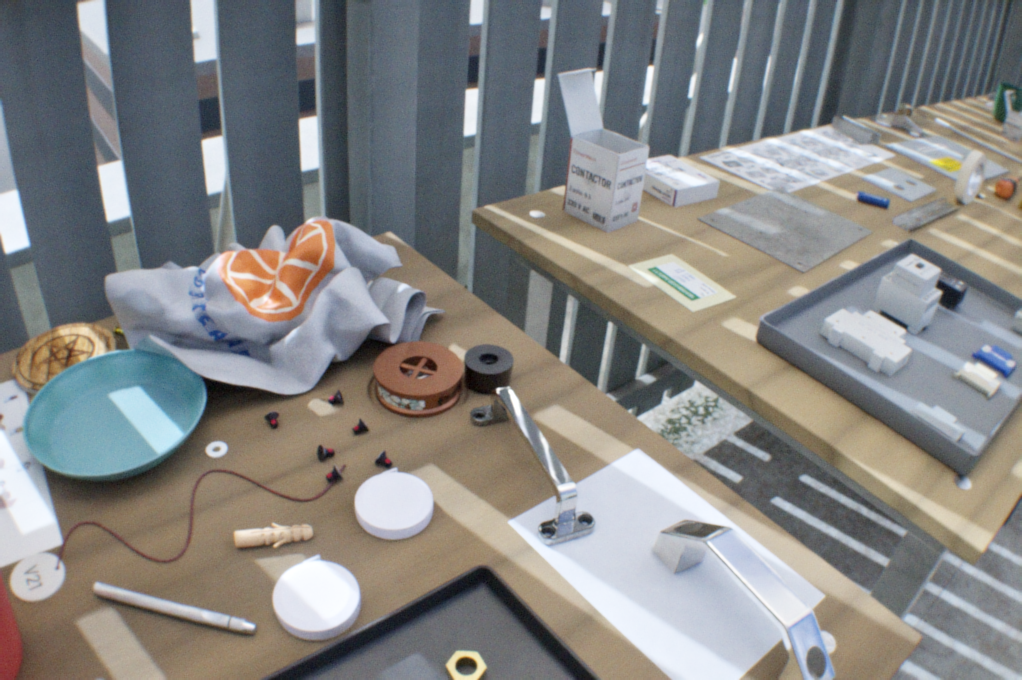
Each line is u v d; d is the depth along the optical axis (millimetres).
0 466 485
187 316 579
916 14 1698
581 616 440
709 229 898
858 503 1653
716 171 1065
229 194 839
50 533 444
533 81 1035
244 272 614
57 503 467
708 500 527
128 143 720
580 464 550
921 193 1093
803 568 478
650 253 832
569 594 453
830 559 1510
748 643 427
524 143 1083
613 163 822
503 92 1012
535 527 497
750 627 437
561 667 404
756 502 1644
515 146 1075
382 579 452
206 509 482
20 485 474
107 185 1629
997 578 1458
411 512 482
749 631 435
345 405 584
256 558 454
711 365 667
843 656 419
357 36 770
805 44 1443
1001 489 547
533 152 2227
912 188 1106
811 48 1447
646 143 1267
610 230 866
